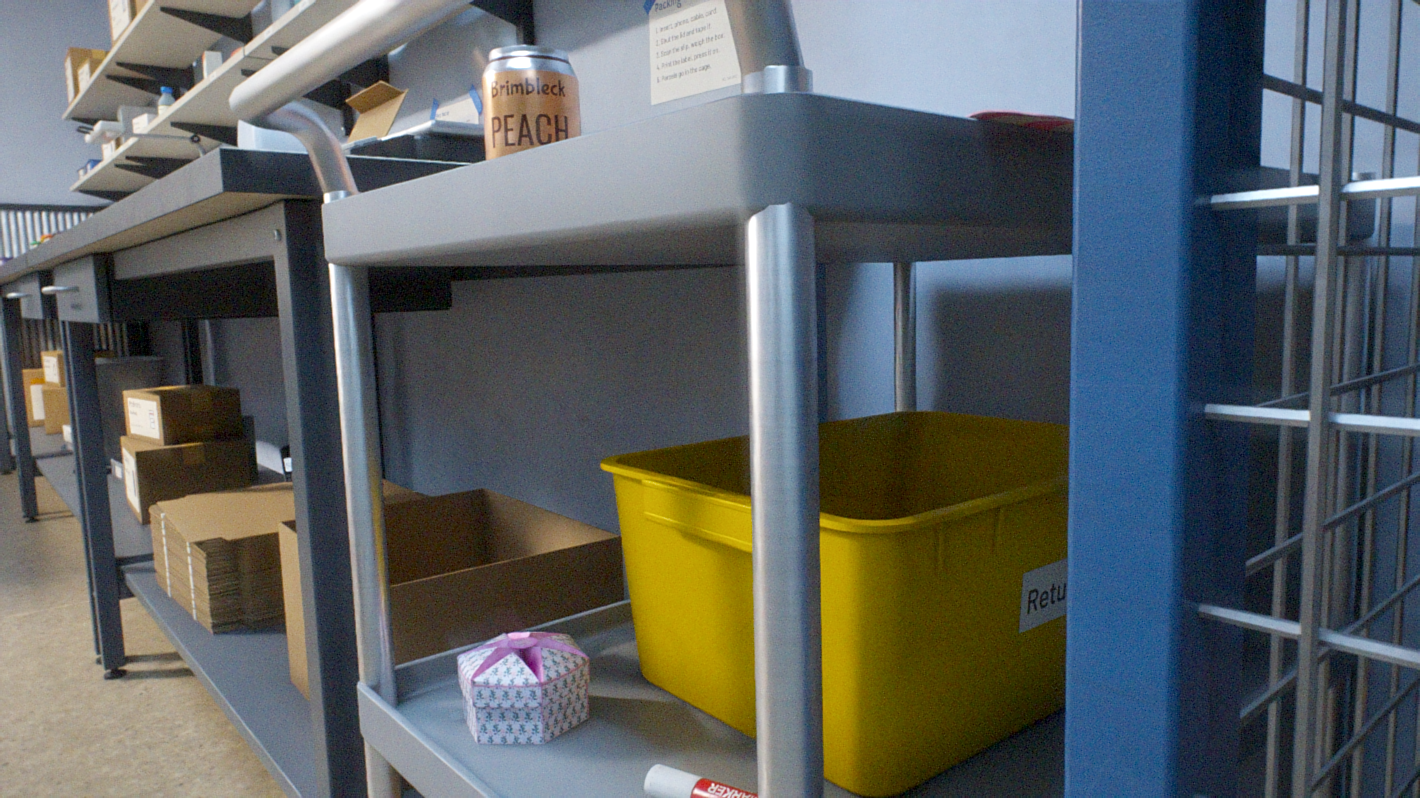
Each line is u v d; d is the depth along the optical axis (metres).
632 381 1.564
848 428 0.876
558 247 0.460
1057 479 0.598
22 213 4.501
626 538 0.699
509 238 0.440
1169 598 0.227
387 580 0.673
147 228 1.003
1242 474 0.256
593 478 1.686
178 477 2.418
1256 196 0.215
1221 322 0.232
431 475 2.239
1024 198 0.396
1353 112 0.330
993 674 0.585
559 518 1.345
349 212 0.593
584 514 1.721
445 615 1.077
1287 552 0.314
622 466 0.683
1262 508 0.836
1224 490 0.249
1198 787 0.241
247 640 1.549
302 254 0.748
